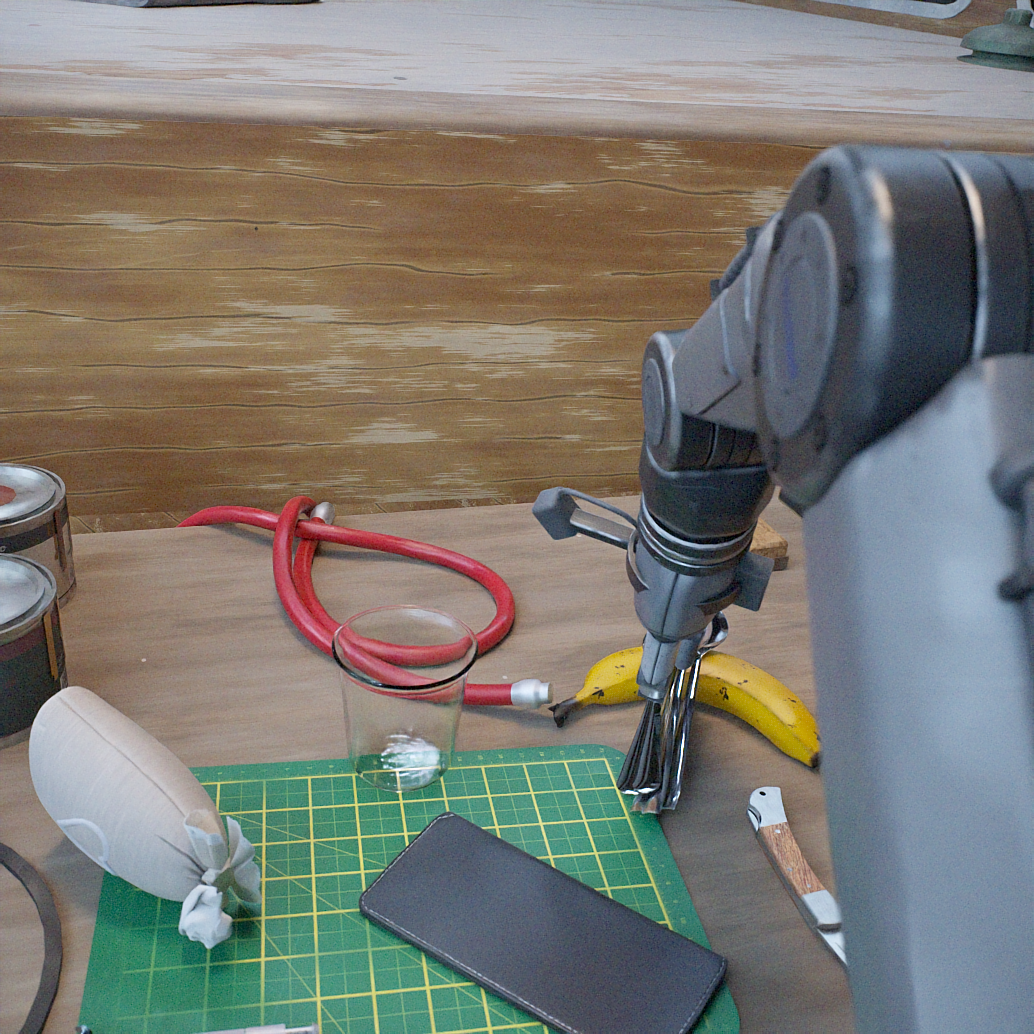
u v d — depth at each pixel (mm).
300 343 996
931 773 219
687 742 680
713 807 661
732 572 585
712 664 733
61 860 587
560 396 1081
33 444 971
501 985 528
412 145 953
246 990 522
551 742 702
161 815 518
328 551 889
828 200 264
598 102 1036
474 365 1046
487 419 1071
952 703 220
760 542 903
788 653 811
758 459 504
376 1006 520
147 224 924
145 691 716
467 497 1098
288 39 1132
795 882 598
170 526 1028
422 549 875
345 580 853
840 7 2155
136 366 967
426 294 1007
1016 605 219
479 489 1098
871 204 244
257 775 651
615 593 866
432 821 620
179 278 947
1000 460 225
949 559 229
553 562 901
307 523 869
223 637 775
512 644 794
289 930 555
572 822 637
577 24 1517
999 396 234
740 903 597
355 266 981
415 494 1083
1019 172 254
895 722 227
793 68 1276
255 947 544
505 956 542
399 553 878
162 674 733
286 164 933
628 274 1049
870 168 250
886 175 248
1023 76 1395
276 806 630
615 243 1033
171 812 519
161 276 943
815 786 685
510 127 970
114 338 953
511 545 920
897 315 238
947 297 239
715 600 588
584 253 1030
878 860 223
